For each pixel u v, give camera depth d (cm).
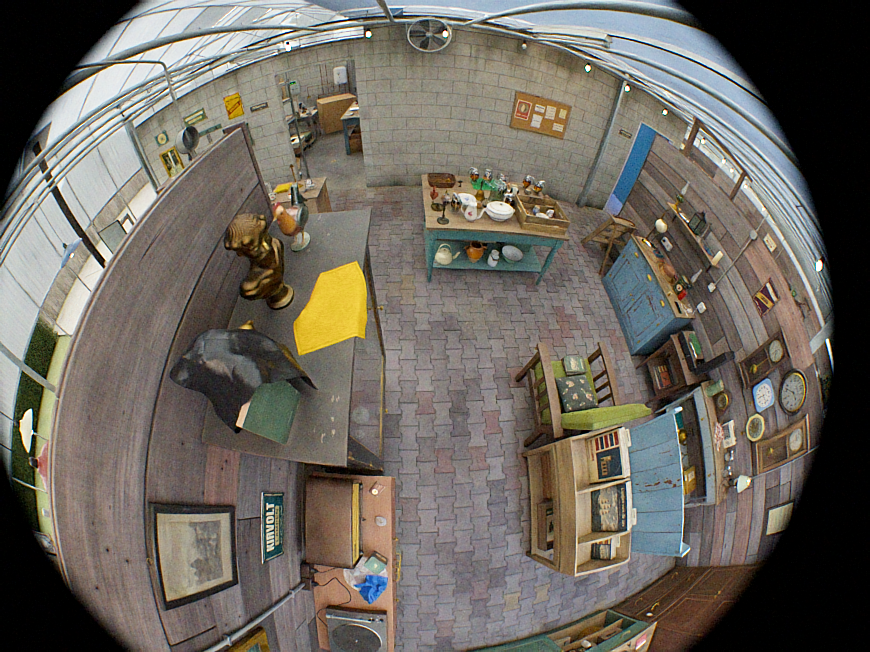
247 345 44.6
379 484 130.0
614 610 93.6
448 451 206.9
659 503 79.0
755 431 69.4
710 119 95.2
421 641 115.5
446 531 172.9
